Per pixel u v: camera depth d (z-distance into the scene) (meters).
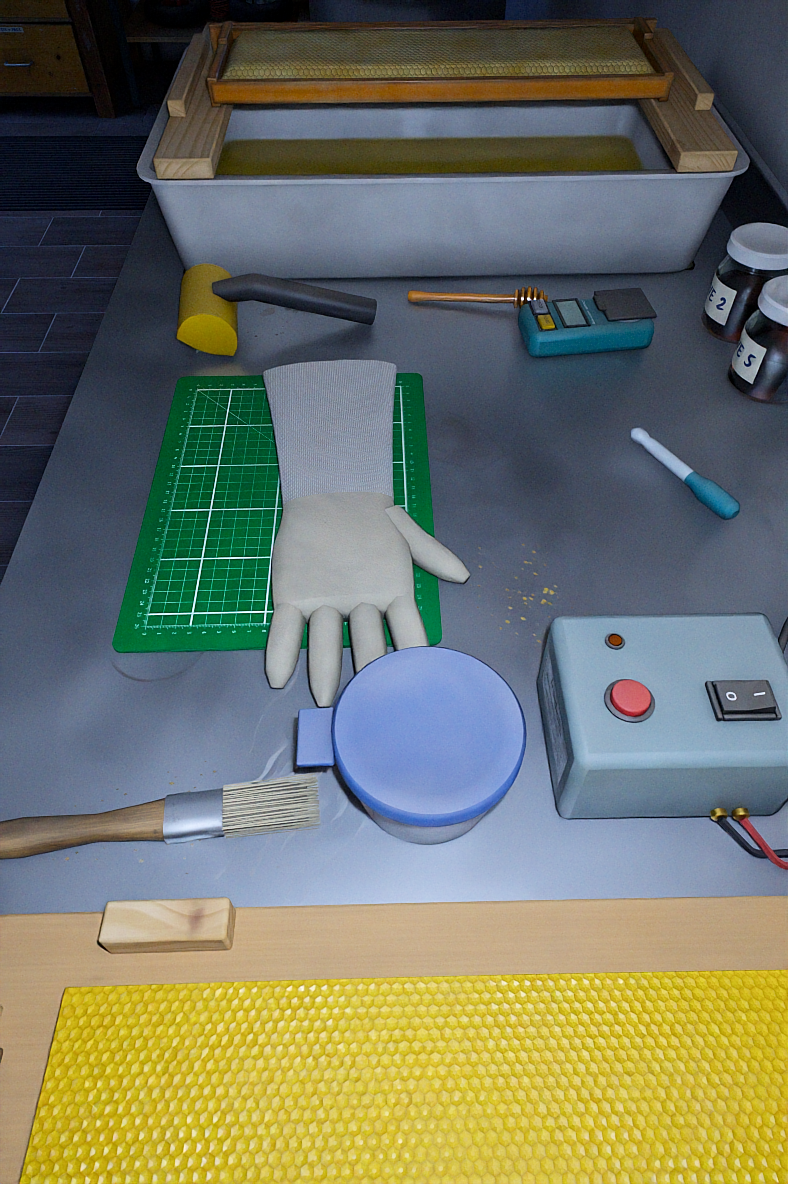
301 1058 0.347
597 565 0.572
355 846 0.440
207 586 0.554
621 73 0.773
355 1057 0.347
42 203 2.766
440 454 0.649
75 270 2.491
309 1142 0.328
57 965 0.385
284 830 0.446
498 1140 0.328
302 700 0.500
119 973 0.383
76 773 0.469
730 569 0.569
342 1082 0.341
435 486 0.625
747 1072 0.344
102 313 2.336
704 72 1.036
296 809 0.438
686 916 0.399
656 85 0.769
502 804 0.456
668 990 0.364
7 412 2.043
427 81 0.761
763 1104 0.336
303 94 0.767
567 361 0.730
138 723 0.490
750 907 0.402
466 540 0.588
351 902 0.421
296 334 0.759
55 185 2.854
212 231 0.772
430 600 0.546
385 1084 0.341
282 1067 0.345
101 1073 0.344
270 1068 0.344
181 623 0.534
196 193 0.740
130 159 2.993
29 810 0.454
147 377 0.716
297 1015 0.357
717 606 0.547
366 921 0.397
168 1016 0.357
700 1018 0.356
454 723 0.417
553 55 0.786
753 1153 0.326
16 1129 0.344
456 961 0.386
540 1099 0.337
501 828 0.446
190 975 0.382
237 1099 0.337
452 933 0.394
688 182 0.742
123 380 0.713
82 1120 0.333
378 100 0.773
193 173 0.718
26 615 0.544
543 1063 0.345
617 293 0.737
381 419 0.644
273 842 0.442
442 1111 0.334
